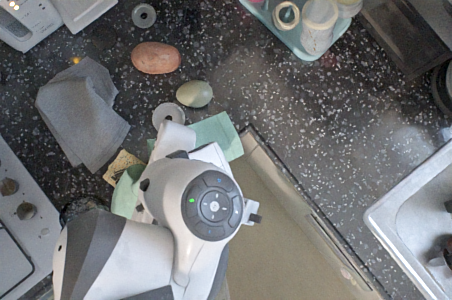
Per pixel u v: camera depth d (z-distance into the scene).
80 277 0.409
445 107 0.943
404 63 0.923
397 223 1.087
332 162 0.947
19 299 0.919
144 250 0.440
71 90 0.941
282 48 0.970
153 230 0.465
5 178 0.909
